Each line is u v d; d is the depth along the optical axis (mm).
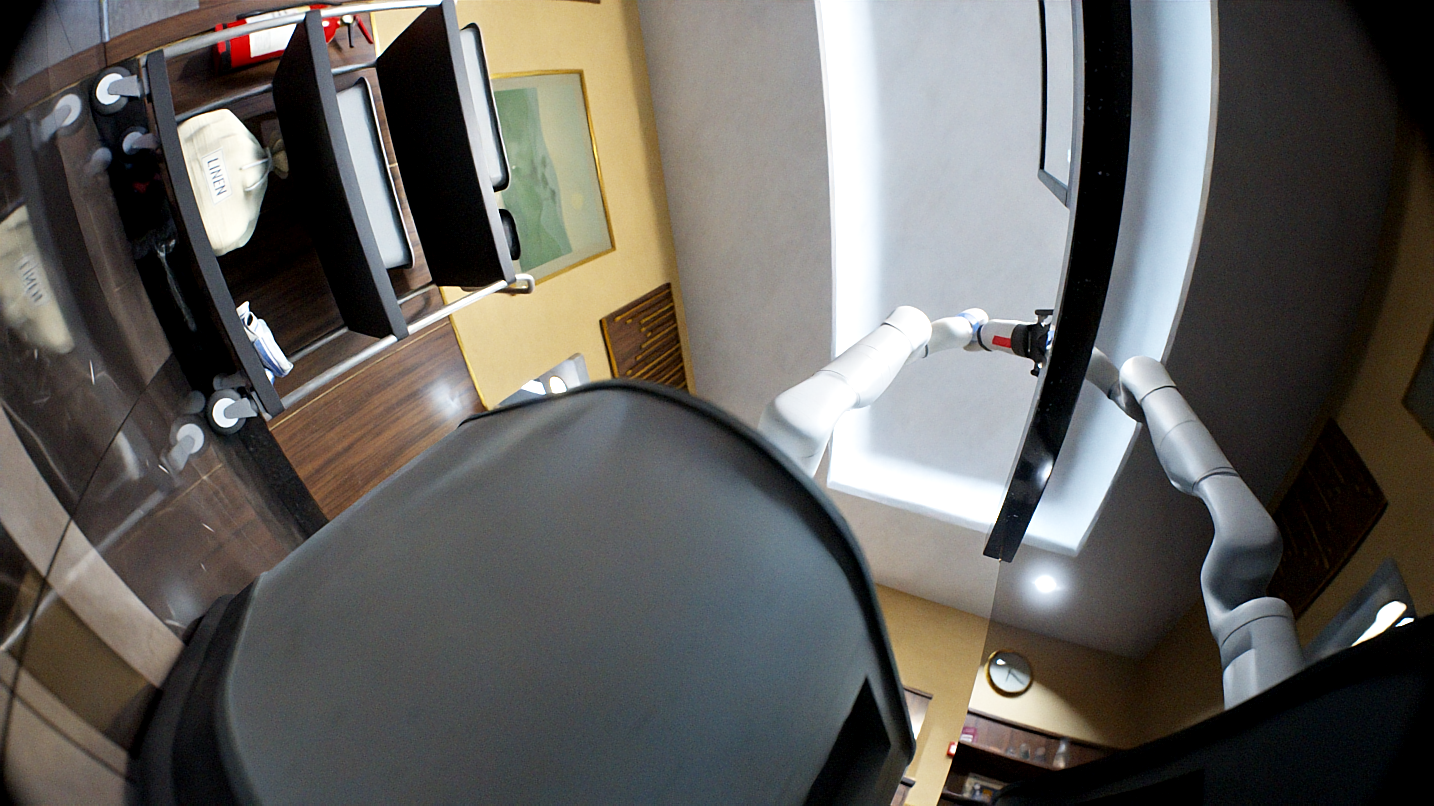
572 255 2082
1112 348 238
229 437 825
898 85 1733
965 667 2624
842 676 200
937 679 2606
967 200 1875
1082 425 288
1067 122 624
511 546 157
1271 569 58
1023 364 2134
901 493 3074
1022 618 311
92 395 169
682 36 1900
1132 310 204
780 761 159
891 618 3071
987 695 322
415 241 1428
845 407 597
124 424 219
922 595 3147
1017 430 2339
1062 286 347
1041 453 428
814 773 179
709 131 2167
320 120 662
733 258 2549
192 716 88
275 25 470
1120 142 215
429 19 784
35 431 83
